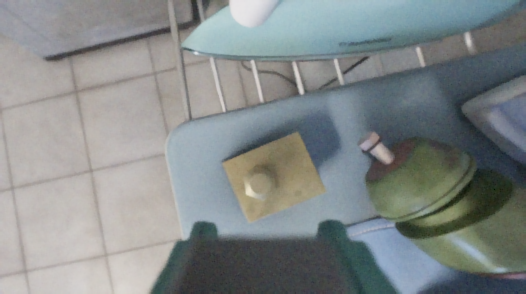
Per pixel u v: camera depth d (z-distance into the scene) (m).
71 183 1.197
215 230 0.164
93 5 0.914
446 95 0.310
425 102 0.311
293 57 0.338
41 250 1.183
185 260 0.068
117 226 1.167
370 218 0.306
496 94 0.288
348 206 0.309
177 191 0.327
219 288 0.057
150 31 1.154
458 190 0.228
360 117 0.316
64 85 1.236
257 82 0.347
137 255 1.150
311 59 0.336
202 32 0.312
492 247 0.229
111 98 1.215
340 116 0.317
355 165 0.312
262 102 0.344
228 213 0.318
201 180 0.323
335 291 0.052
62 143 1.215
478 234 0.229
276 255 0.065
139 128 1.194
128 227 1.163
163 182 1.167
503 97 0.283
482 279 0.292
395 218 0.254
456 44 0.456
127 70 1.220
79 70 1.237
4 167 1.226
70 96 1.230
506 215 0.227
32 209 1.201
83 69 1.236
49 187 1.203
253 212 0.254
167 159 0.339
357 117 0.316
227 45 0.322
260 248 0.069
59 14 0.921
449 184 0.230
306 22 0.286
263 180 0.247
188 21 1.133
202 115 1.178
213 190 0.321
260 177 0.247
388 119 0.313
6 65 1.265
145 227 1.157
